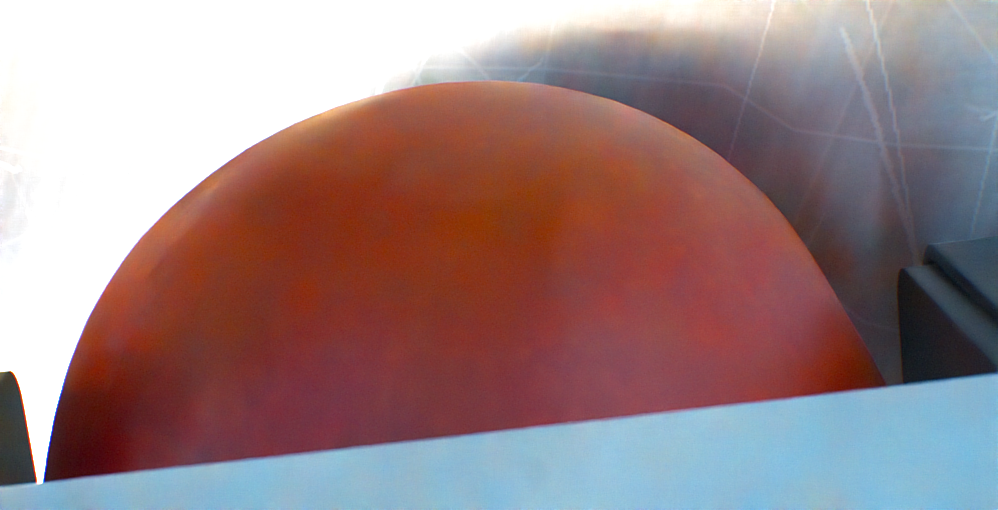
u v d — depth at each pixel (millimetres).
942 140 142
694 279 116
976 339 114
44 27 160
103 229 164
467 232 114
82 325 167
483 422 108
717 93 146
